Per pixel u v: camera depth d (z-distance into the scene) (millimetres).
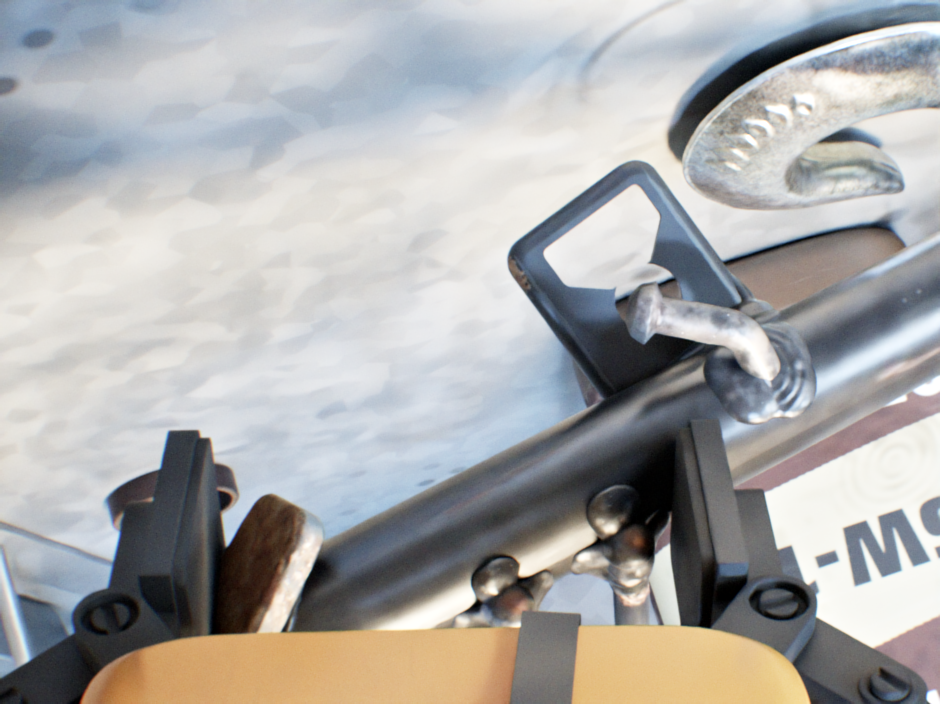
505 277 449
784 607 264
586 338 327
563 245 441
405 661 230
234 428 488
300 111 335
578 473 303
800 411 312
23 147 311
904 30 362
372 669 228
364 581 290
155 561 262
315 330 441
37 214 336
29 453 454
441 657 230
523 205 410
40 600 584
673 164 416
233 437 495
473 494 300
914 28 362
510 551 298
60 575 555
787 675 234
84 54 290
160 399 450
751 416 310
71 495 496
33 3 271
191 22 293
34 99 297
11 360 396
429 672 228
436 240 413
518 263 325
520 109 364
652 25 348
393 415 522
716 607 270
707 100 389
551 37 340
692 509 280
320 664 228
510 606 295
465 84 346
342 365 470
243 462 518
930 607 454
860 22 375
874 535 460
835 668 260
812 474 465
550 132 379
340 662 229
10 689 245
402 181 378
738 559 268
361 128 349
